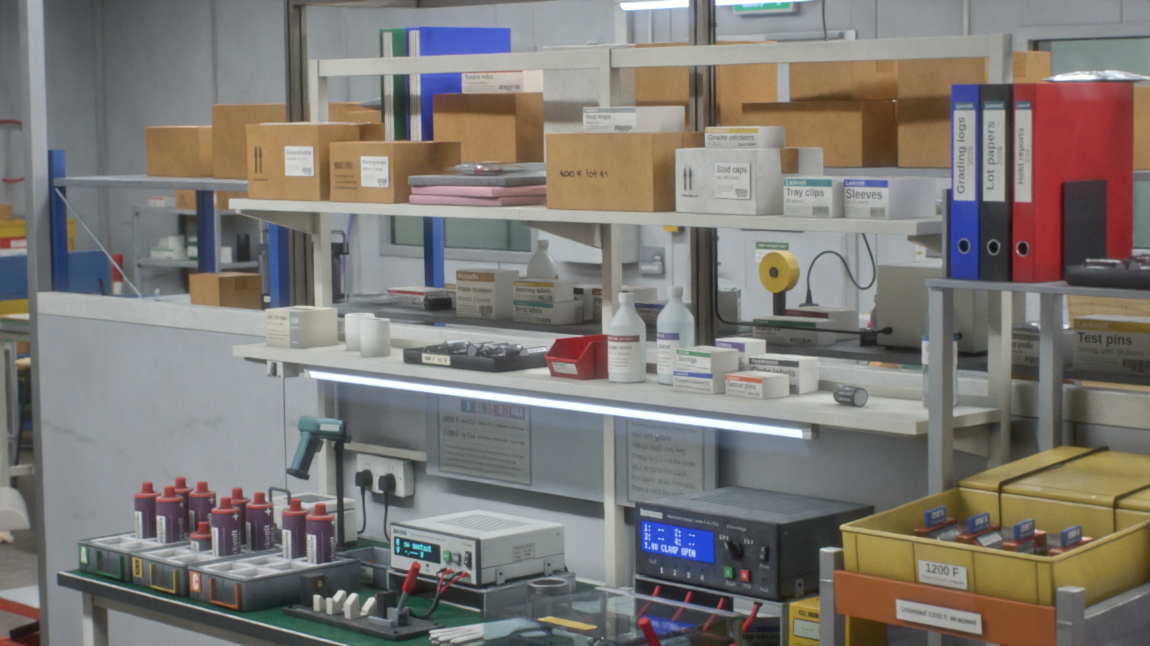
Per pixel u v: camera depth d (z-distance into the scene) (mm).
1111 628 3450
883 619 3642
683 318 4565
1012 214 3782
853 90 4615
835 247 10910
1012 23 10104
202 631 4850
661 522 4346
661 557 4353
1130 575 3547
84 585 5086
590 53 4866
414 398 5447
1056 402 4092
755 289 11294
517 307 5355
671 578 4338
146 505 5190
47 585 6719
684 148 4505
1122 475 3829
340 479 5234
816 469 4565
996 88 3772
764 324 4758
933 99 4500
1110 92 3867
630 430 4859
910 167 4565
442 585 4957
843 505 4331
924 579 3582
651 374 4766
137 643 6393
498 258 12632
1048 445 4098
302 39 5807
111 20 15229
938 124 4495
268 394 5865
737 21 11261
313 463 5750
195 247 14335
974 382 4273
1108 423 4069
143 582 4982
